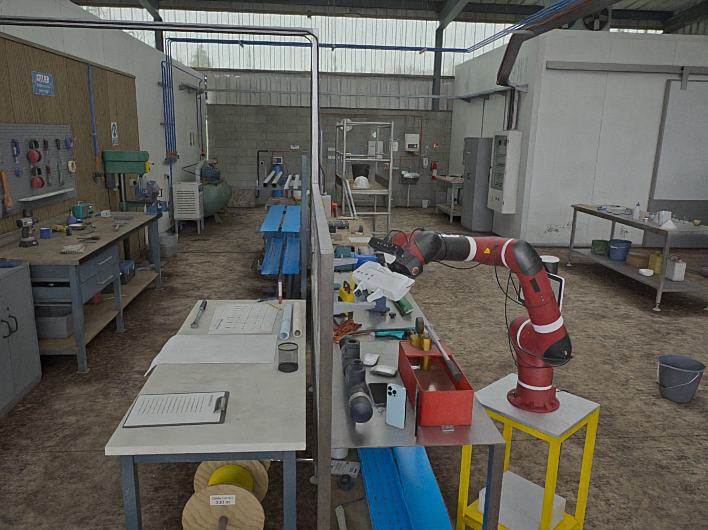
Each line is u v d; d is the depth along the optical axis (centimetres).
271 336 256.8
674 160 930.0
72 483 291.6
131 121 763.9
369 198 1430.9
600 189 942.8
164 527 261.0
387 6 1336.9
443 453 327.2
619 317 584.7
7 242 439.9
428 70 1396.5
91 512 270.0
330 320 161.9
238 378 213.4
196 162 1230.6
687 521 273.8
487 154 1054.9
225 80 1362.7
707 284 728.3
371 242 162.3
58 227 497.3
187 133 1135.9
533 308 190.9
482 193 1072.1
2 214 434.9
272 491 289.0
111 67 690.3
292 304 306.2
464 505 241.8
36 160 476.0
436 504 234.3
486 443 176.1
